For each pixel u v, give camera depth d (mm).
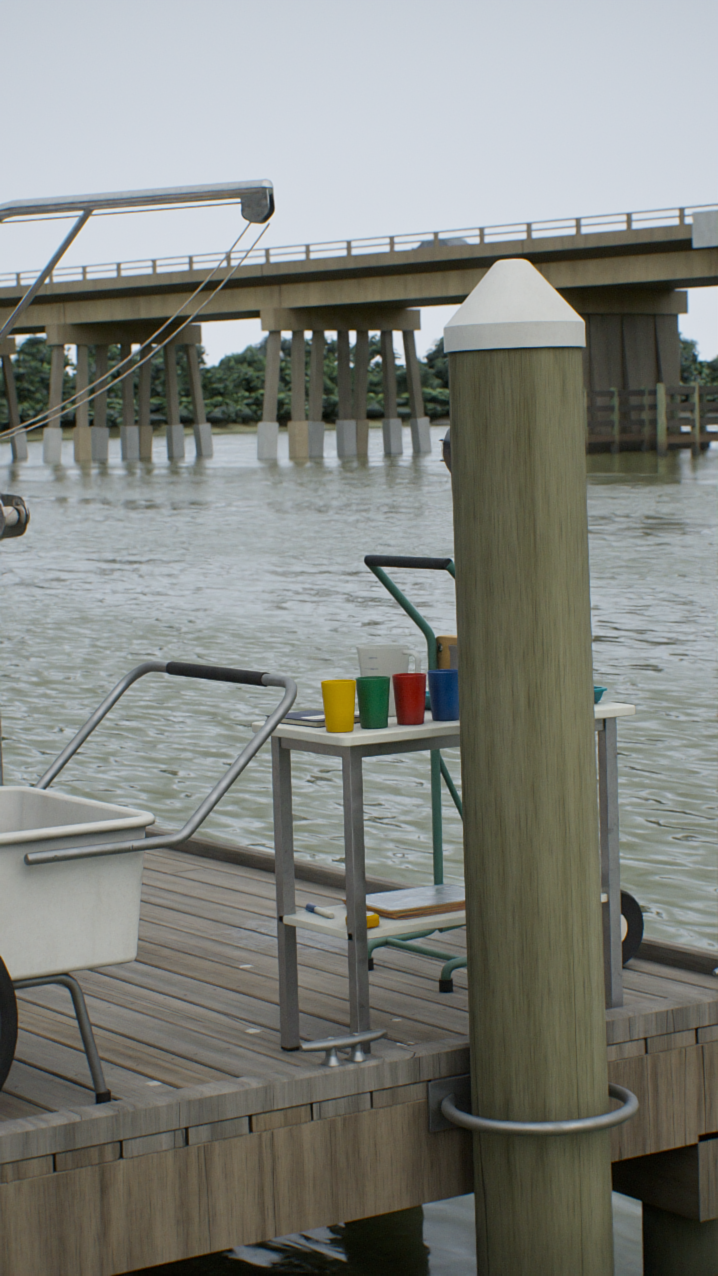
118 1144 5244
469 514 5433
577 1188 5490
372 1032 5592
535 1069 5460
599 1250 5533
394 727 5728
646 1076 5971
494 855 5454
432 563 6466
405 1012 6282
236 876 8226
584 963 5480
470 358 5400
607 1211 5557
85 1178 5205
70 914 5381
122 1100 5305
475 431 5404
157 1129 5288
